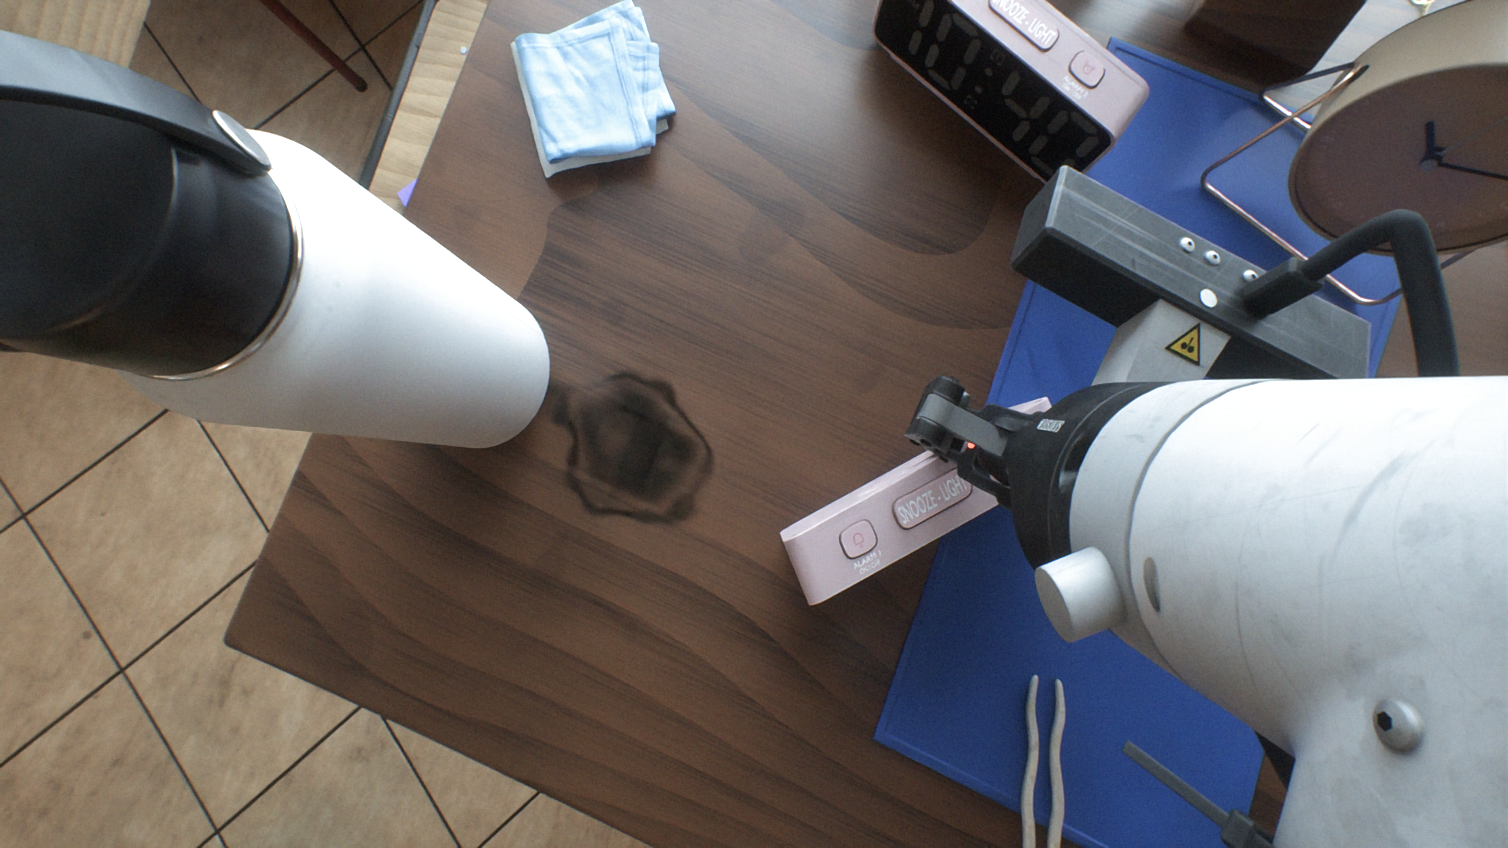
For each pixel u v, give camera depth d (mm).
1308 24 395
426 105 721
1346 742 99
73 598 1123
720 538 389
